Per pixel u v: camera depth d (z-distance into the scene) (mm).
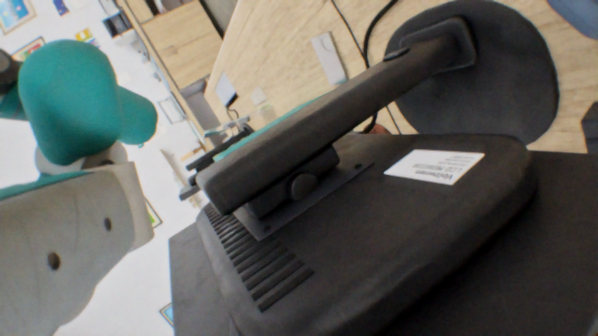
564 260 126
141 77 3873
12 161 3306
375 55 457
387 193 195
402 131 508
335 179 252
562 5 185
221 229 273
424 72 289
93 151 64
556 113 272
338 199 220
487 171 162
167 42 3358
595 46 213
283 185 252
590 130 222
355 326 131
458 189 161
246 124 1305
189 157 3960
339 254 161
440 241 143
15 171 3322
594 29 175
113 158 73
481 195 152
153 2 3558
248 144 276
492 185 154
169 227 4032
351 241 166
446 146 214
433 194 169
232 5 3039
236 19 796
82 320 3613
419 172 198
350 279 140
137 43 3797
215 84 1400
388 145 270
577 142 274
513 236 156
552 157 196
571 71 244
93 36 3633
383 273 137
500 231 160
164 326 4002
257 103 1054
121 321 3797
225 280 194
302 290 148
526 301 120
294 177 248
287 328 133
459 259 147
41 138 59
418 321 140
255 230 235
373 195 201
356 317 131
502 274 139
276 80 813
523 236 152
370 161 252
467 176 168
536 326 108
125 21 3214
